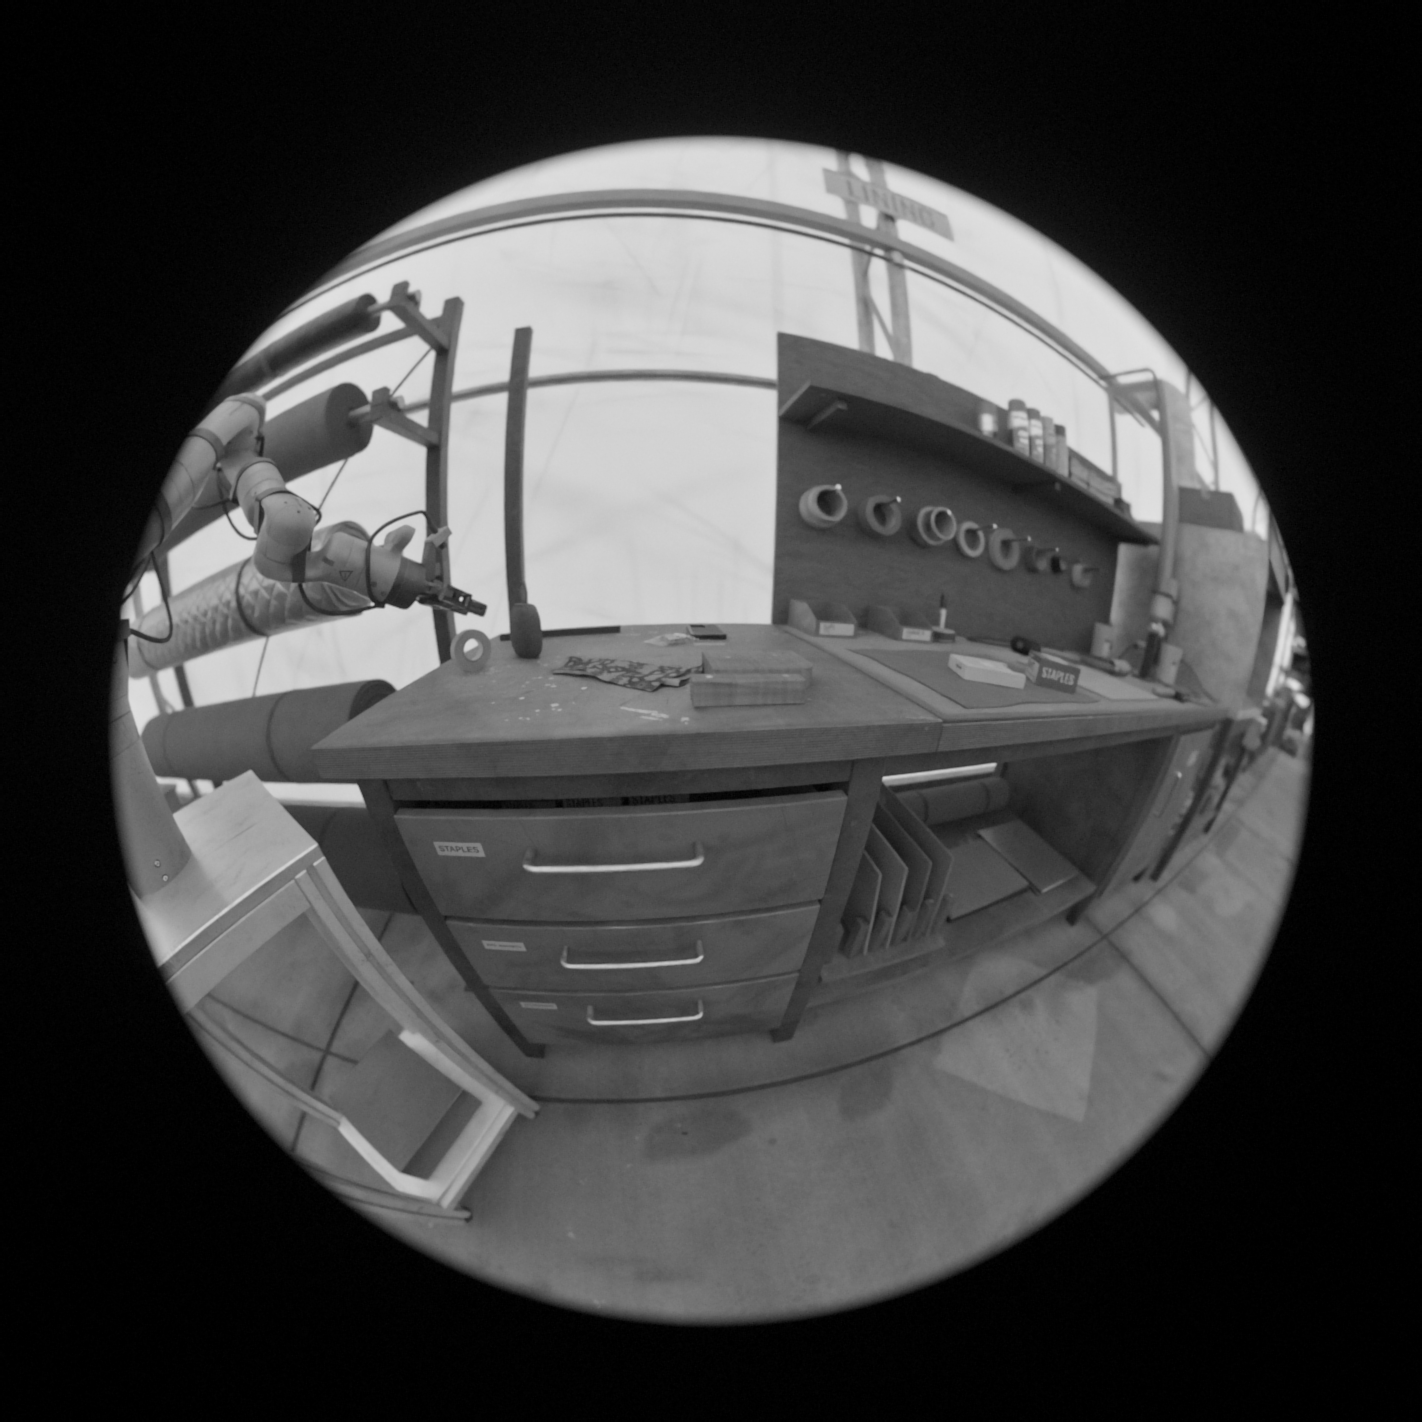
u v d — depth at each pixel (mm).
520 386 707
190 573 777
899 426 764
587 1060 725
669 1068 727
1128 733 579
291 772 625
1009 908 899
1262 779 1588
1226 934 599
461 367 865
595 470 1149
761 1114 614
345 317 291
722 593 1404
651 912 495
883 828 912
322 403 360
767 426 1159
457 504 1103
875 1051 740
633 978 559
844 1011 866
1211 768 794
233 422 159
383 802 385
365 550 351
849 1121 575
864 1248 280
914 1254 236
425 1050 549
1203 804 1131
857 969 779
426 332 462
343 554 323
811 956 623
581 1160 483
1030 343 975
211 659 995
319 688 667
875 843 831
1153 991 604
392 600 416
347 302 269
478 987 555
